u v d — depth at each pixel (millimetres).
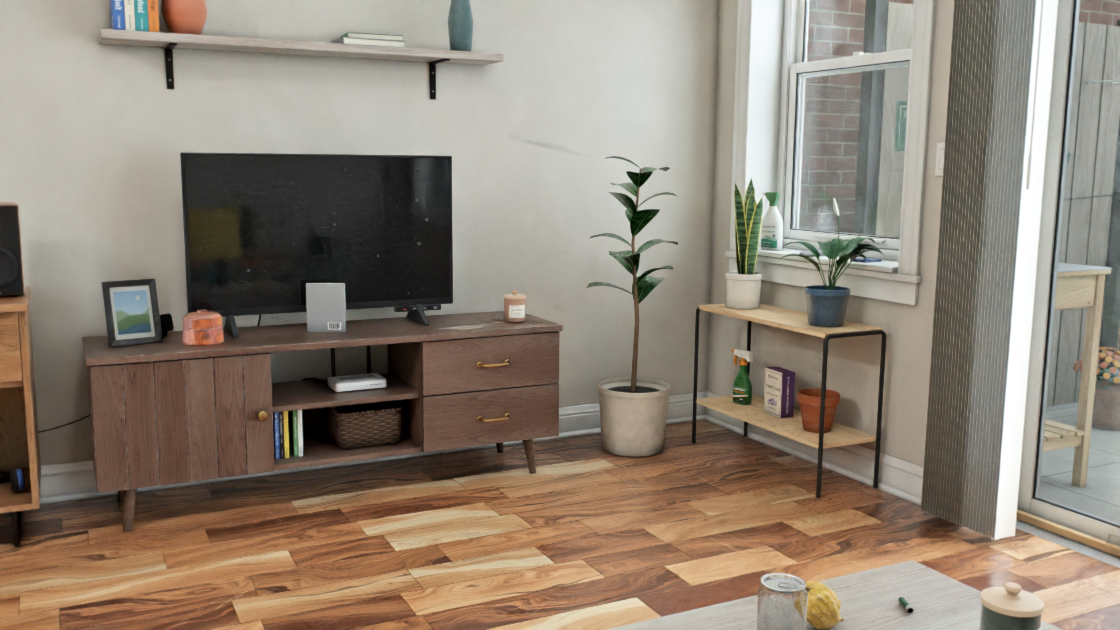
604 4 4165
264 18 3574
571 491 3617
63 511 3367
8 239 2992
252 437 3275
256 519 3307
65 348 3434
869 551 3074
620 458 4030
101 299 3463
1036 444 3301
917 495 3527
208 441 3214
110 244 3452
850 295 3787
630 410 4006
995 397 3075
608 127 4254
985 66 3035
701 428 4503
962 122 3127
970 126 3113
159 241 3521
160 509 3395
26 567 2901
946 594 1717
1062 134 3150
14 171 3292
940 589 1737
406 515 3356
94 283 3446
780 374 3876
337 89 3724
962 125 3129
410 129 3869
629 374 4473
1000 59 2990
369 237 3639
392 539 3140
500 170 4060
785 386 3878
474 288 4081
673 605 2685
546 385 3737
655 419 4040
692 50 4386
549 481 3730
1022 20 2923
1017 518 3333
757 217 3975
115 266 3468
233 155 3390
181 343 3279
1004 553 3067
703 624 1597
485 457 4029
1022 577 2888
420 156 3683
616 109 4259
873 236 3901
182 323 3593
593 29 4159
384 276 3684
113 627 2531
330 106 3721
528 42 4038
